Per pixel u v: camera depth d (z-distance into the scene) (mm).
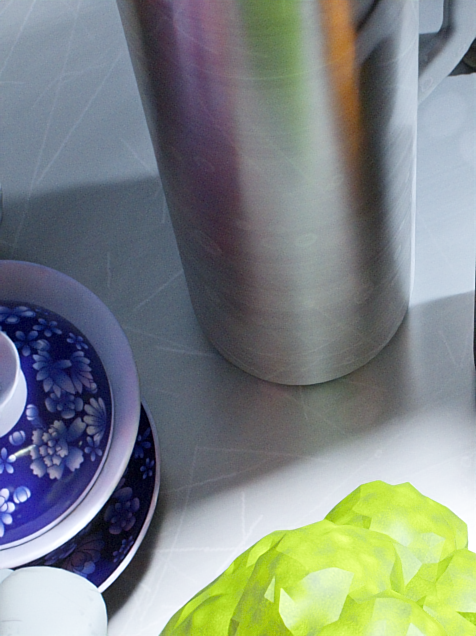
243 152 518
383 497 501
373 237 577
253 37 473
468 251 662
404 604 456
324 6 470
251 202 539
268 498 621
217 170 530
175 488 622
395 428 632
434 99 689
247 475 624
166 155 546
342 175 537
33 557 542
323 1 469
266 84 490
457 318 650
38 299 586
